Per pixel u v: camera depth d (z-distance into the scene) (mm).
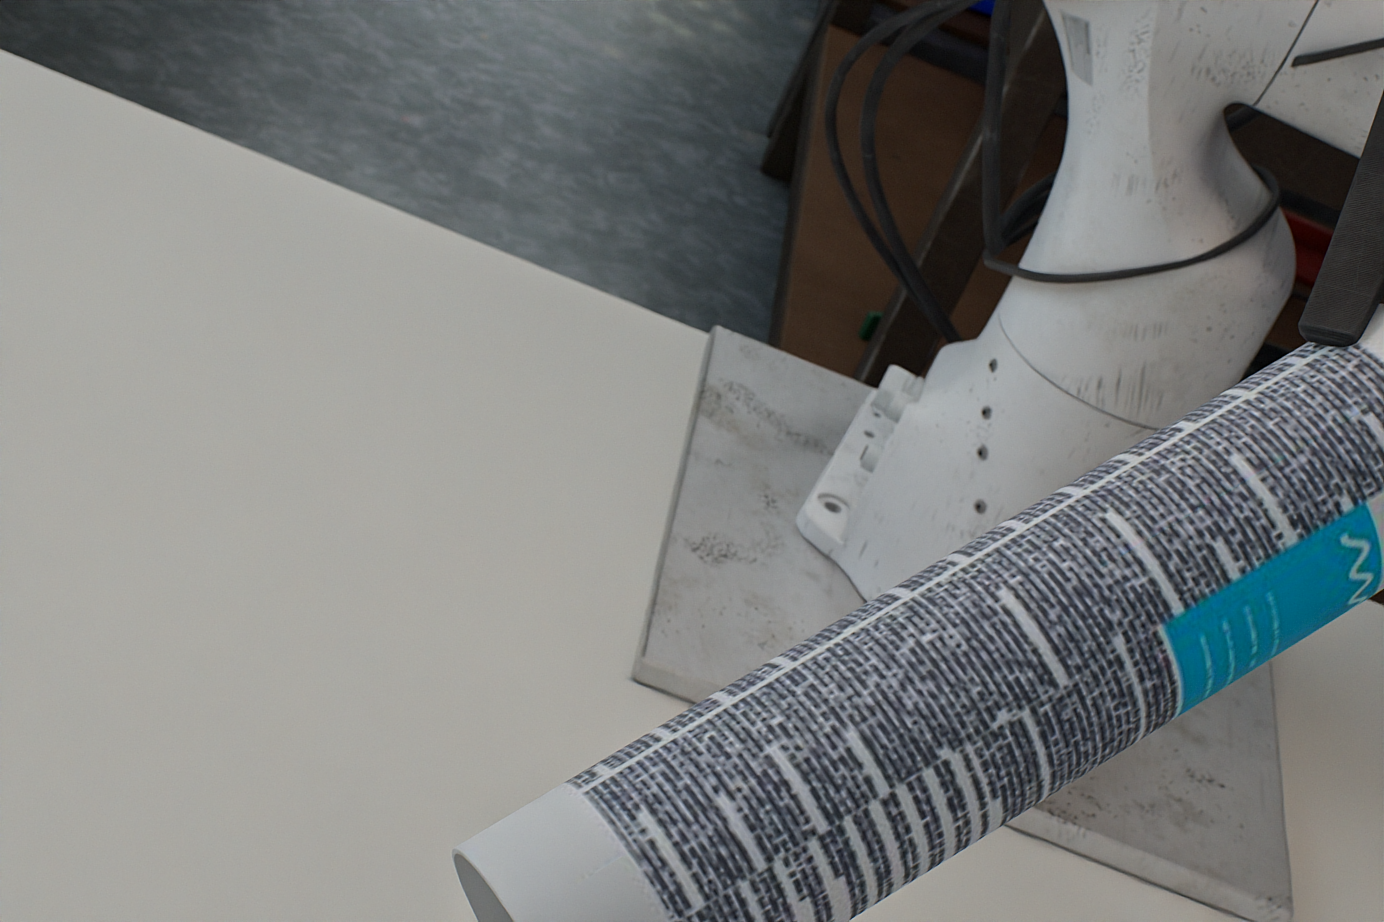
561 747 1276
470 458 1424
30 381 1344
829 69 3347
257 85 3270
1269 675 1508
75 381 1357
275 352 1435
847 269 2981
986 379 1384
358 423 1413
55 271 1421
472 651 1306
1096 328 1336
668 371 1556
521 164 3349
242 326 1443
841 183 1531
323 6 3477
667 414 1522
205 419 1370
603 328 1566
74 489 1294
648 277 3251
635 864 564
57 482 1293
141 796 1157
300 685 1245
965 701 580
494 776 1244
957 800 582
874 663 583
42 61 3142
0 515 1261
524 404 1480
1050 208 1357
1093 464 1364
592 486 1444
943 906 1285
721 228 3403
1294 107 1282
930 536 1405
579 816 571
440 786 1226
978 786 583
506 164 3336
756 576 1409
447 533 1369
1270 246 1332
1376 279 622
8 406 1324
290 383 1419
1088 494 605
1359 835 1448
